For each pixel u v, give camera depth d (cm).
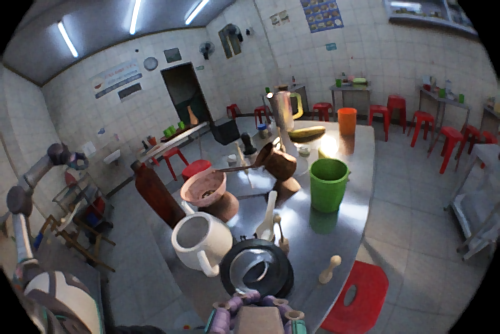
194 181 47.4
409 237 51.6
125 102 247.3
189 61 326.5
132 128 274.0
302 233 26.6
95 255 78.5
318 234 25.1
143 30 199.1
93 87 181.6
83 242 103.6
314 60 216.9
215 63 381.0
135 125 277.6
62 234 54.1
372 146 40.9
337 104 238.3
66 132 156.8
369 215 83.3
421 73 87.9
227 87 424.2
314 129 58.0
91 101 187.8
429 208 53.9
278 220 19.6
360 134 49.7
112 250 115.6
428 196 61.1
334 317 22.5
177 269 25.6
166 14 183.2
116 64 202.9
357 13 106.7
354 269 33.1
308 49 209.9
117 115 241.4
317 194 27.0
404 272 37.1
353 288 49.0
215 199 38.5
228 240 25.8
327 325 21.0
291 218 30.7
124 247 118.9
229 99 448.3
